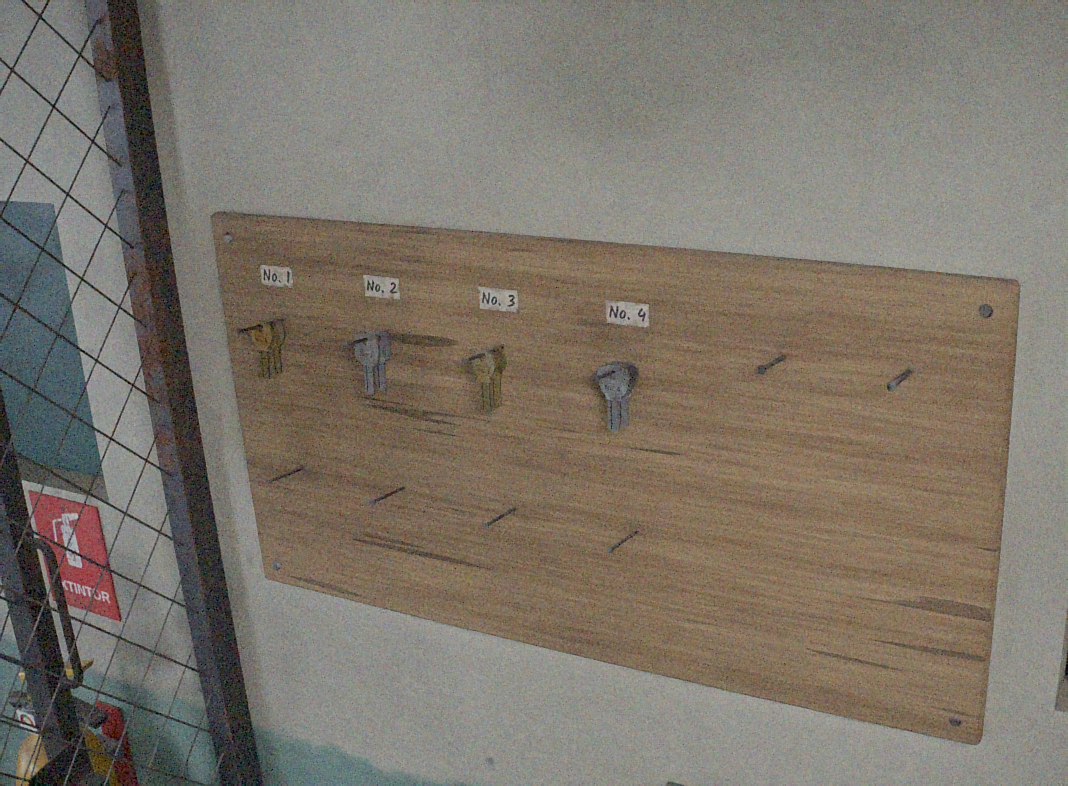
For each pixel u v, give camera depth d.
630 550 1.065
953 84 0.836
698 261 0.948
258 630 1.346
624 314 0.991
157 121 1.170
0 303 1.425
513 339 1.047
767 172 0.918
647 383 1.003
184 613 1.395
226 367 1.235
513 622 1.152
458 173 1.039
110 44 1.116
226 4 1.089
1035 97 0.814
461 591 1.168
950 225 0.870
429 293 1.071
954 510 0.920
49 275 1.369
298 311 1.144
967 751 1.002
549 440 1.065
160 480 1.338
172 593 1.393
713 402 0.982
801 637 1.017
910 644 0.973
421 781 1.310
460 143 1.029
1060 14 0.788
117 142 1.152
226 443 1.271
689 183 0.949
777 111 0.899
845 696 1.016
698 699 1.108
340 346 1.135
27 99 1.242
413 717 1.282
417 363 1.102
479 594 1.159
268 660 1.356
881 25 0.844
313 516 1.223
